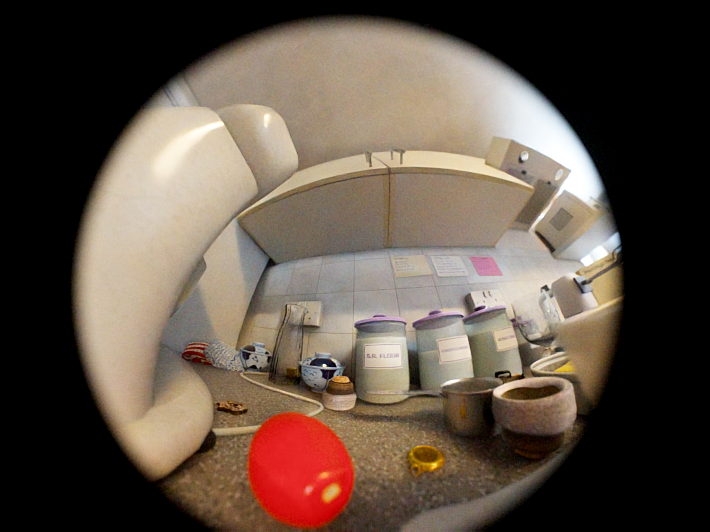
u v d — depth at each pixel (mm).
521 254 333
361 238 476
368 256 508
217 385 117
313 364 218
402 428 87
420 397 166
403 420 103
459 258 409
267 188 113
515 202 200
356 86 270
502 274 324
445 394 85
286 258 592
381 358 189
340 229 443
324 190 313
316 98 331
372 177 274
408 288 400
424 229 405
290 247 525
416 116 384
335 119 462
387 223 406
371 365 190
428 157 326
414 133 489
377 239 475
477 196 245
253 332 439
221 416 62
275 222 406
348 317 395
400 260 463
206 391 58
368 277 456
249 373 231
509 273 317
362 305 406
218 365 196
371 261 491
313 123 478
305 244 511
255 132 59
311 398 173
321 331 389
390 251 499
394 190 300
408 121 426
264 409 105
